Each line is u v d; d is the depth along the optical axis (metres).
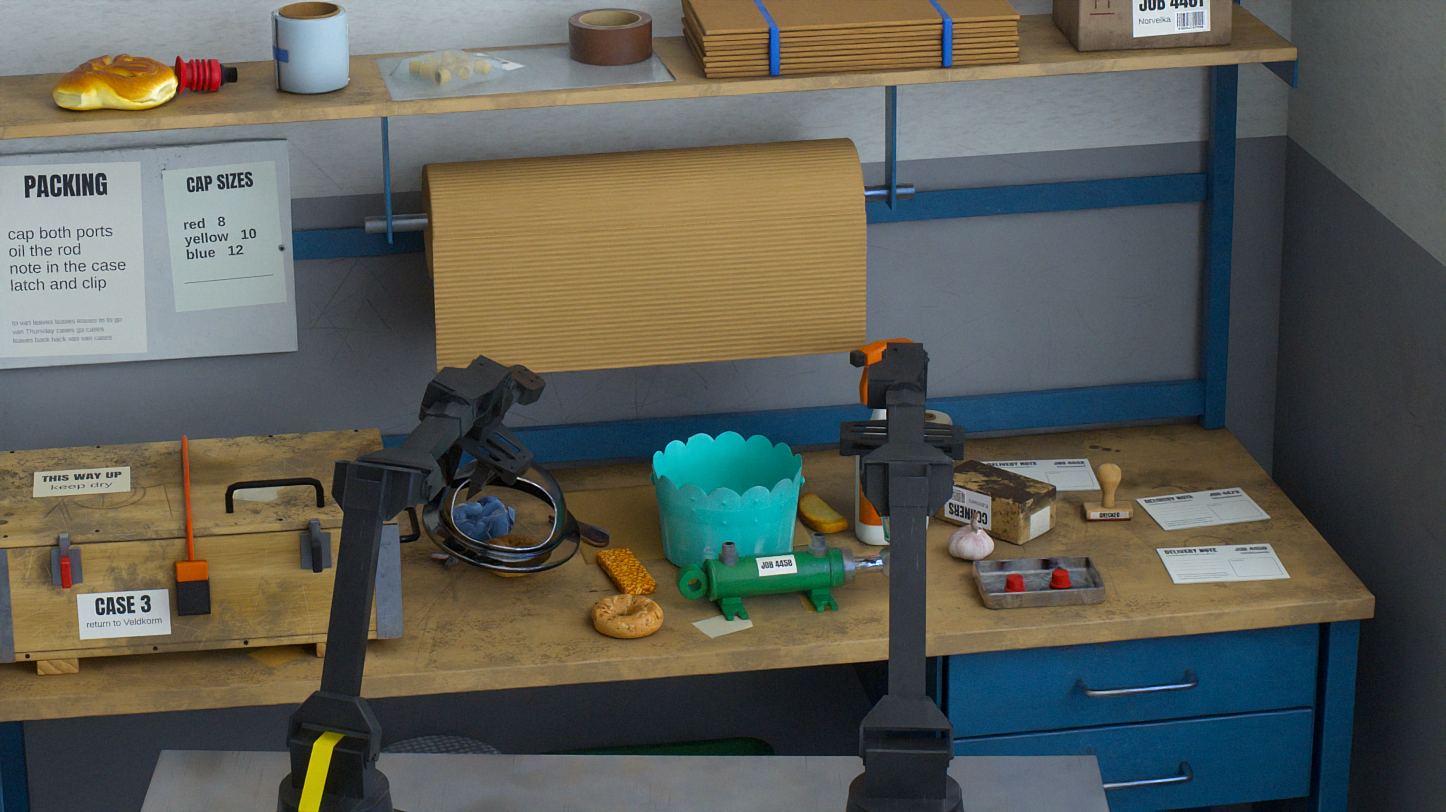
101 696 3.789
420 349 4.350
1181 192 4.329
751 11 4.064
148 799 3.670
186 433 4.363
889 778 3.413
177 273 4.278
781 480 3.995
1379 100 3.988
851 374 4.395
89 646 3.837
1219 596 3.882
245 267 4.281
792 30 3.988
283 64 4.017
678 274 4.089
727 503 3.986
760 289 4.101
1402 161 3.921
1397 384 3.973
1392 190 3.960
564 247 4.071
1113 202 4.327
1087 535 4.081
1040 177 4.336
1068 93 4.307
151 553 3.810
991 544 4.014
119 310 4.287
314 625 3.846
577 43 4.096
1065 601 3.881
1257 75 4.316
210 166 4.242
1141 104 4.317
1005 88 4.301
